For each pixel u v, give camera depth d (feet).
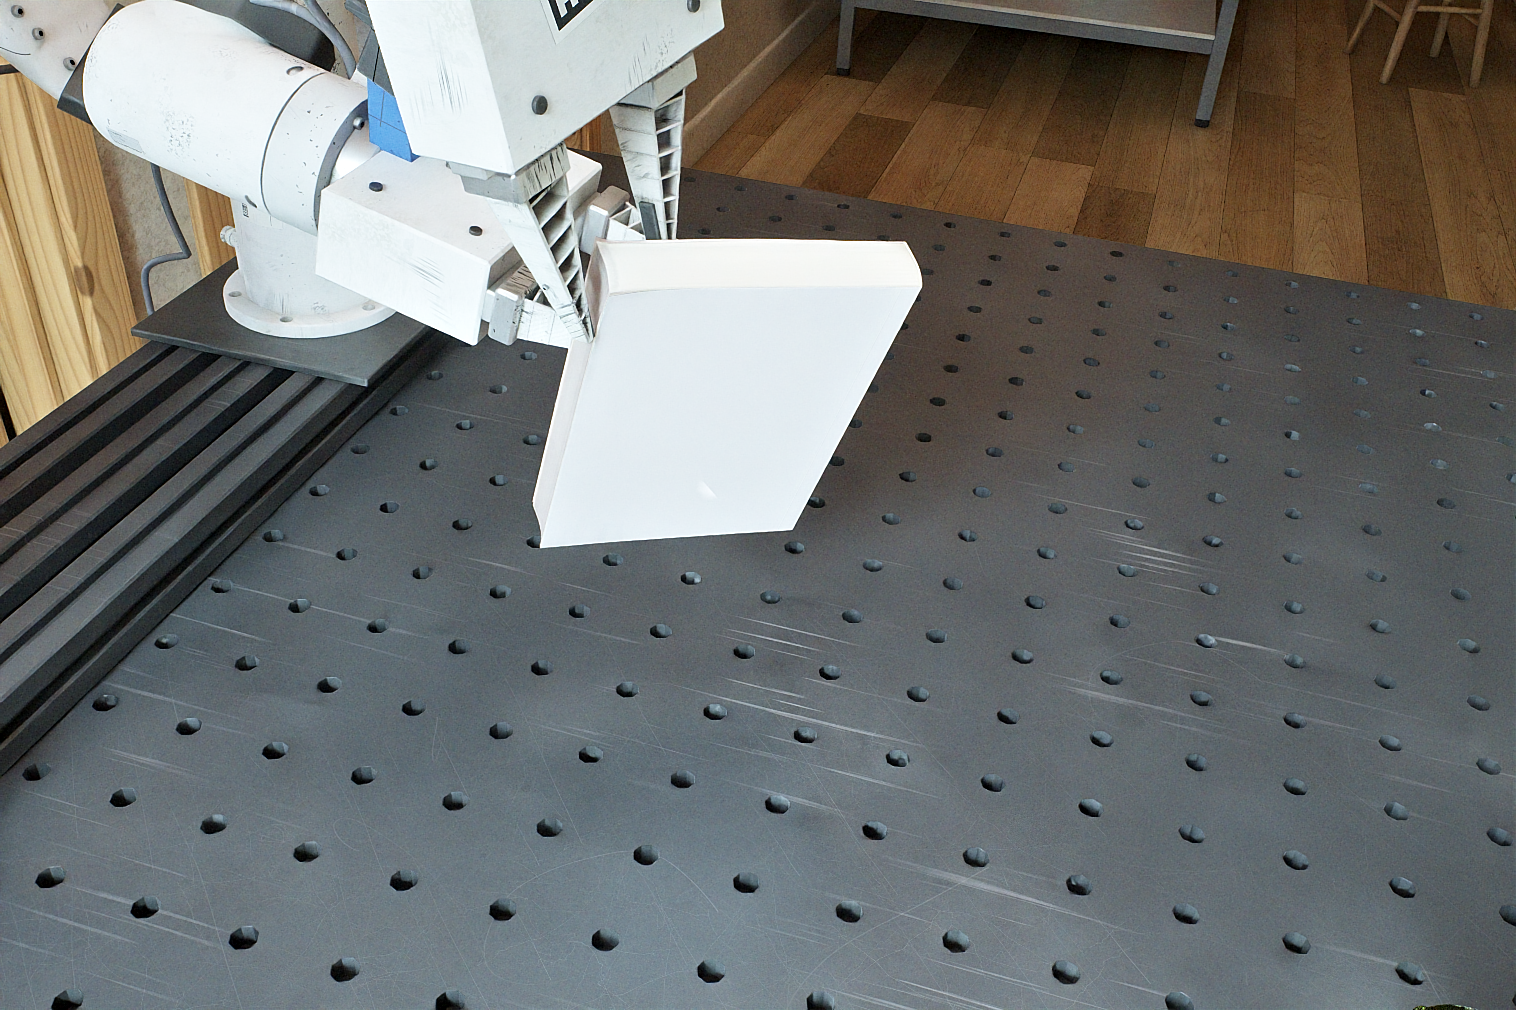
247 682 2.465
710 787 2.325
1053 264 4.013
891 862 2.217
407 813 2.245
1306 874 2.243
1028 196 10.311
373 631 2.629
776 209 4.217
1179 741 2.472
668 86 1.690
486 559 2.781
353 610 2.635
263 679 2.473
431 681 2.492
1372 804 2.375
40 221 4.522
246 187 2.175
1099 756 2.432
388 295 2.096
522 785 2.306
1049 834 2.282
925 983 2.039
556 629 2.623
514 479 3.008
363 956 2.025
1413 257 9.806
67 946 2.011
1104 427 3.310
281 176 2.136
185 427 2.865
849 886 2.174
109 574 2.477
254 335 3.142
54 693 2.343
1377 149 11.489
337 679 2.488
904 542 2.901
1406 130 11.894
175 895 2.093
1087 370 3.526
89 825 2.190
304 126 2.117
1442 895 2.224
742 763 2.372
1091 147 11.177
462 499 2.939
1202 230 9.984
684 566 2.797
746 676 2.547
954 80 12.301
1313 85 12.726
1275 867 2.252
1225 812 2.342
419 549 2.795
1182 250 9.692
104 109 2.175
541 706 2.457
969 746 2.434
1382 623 2.780
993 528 2.958
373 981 1.992
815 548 2.868
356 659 2.528
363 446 3.089
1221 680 2.609
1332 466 3.226
